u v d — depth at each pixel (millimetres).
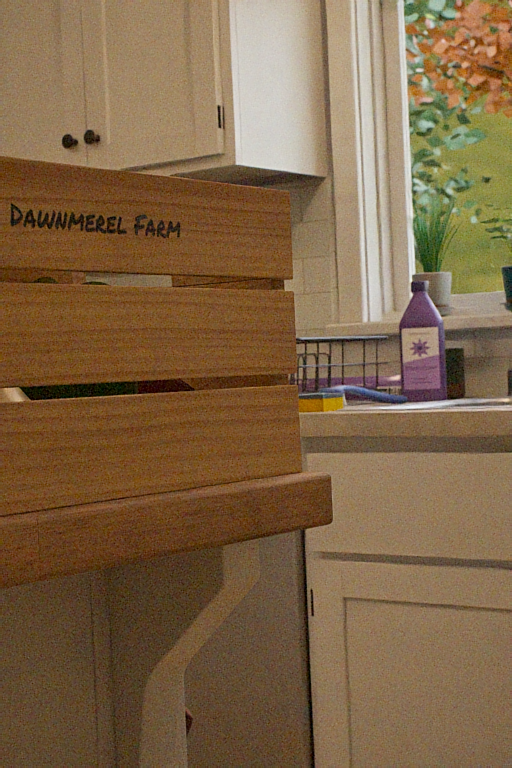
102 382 872
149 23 2912
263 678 2420
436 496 2208
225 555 966
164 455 915
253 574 990
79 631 1007
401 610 2262
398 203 3050
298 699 2377
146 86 2923
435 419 2186
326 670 2343
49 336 836
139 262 901
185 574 985
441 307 2869
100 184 874
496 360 2823
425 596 2226
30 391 911
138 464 895
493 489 2149
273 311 1014
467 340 2860
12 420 811
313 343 3085
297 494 1000
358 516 2296
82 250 860
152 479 905
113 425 878
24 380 819
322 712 2351
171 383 1016
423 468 2220
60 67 3066
